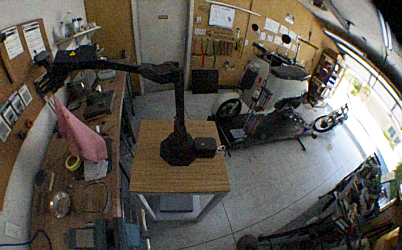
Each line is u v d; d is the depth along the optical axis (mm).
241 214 1418
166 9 1463
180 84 424
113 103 1046
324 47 1794
